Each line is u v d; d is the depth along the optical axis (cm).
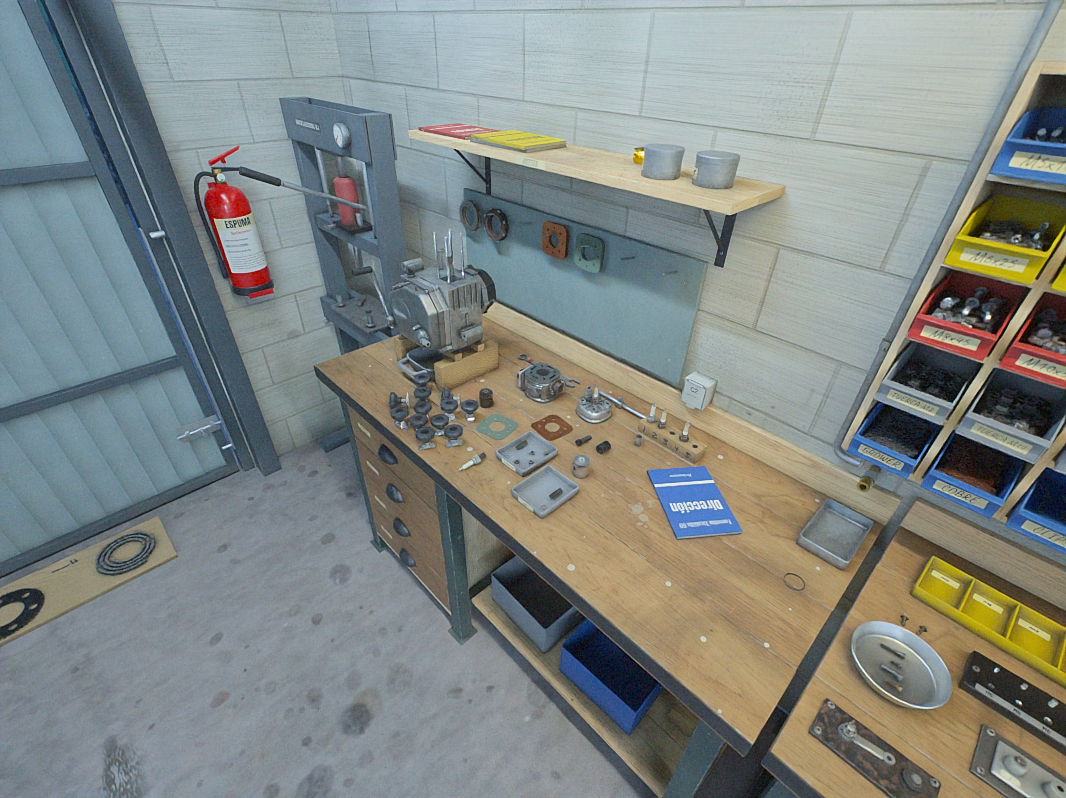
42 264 169.4
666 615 95.3
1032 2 71.1
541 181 149.1
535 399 149.5
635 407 148.8
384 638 181.8
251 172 155.2
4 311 168.0
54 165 159.2
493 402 149.3
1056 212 76.5
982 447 93.8
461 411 145.4
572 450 132.7
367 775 148.2
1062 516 82.9
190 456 231.9
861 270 99.2
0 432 180.9
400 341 160.0
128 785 145.0
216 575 201.1
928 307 82.4
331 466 252.8
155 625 183.8
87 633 180.8
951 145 82.9
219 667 172.2
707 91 106.4
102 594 192.7
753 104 101.2
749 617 95.4
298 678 169.9
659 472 125.3
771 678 86.3
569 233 145.4
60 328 179.5
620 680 151.8
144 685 167.0
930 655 85.2
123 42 149.2
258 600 192.7
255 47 179.0
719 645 90.8
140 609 188.7
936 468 91.5
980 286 86.6
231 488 239.2
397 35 168.9
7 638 176.9
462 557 158.0
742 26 97.2
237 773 147.9
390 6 165.8
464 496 118.8
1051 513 83.7
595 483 123.1
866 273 98.8
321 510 229.5
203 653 176.0
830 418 115.3
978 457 91.6
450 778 148.1
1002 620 93.5
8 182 153.7
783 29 92.8
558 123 136.6
